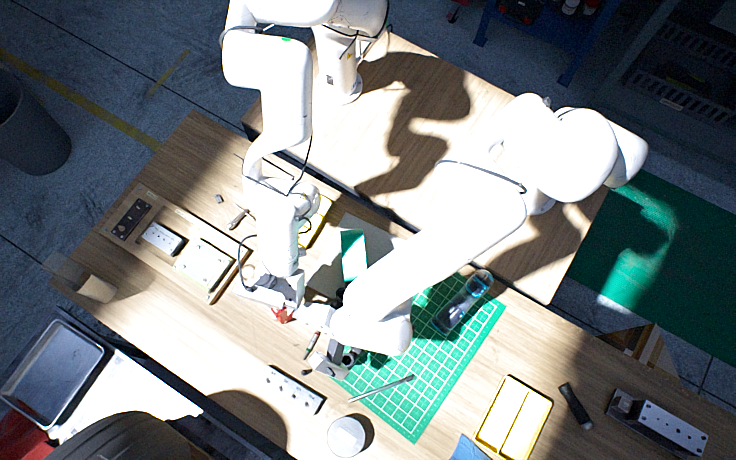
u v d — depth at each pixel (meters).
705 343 1.938
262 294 0.886
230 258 1.132
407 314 0.882
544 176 0.704
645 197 2.150
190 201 1.217
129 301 1.135
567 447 1.020
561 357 1.081
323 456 1.020
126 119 2.321
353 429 1.007
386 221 1.193
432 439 1.029
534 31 2.195
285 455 1.827
